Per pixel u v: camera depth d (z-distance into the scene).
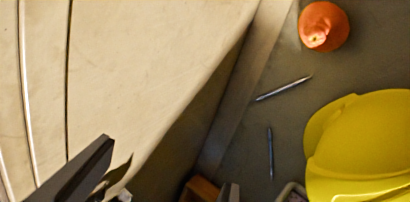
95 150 0.081
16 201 0.242
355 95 0.416
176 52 0.369
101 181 0.393
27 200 0.057
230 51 0.499
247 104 0.564
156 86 0.376
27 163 0.232
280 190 0.585
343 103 0.428
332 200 0.338
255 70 0.530
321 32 0.364
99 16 0.239
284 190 0.526
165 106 0.424
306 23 0.385
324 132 0.423
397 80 0.392
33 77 0.195
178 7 0.320
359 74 0.424
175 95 0.430
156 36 0.319
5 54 0.166
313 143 0.494
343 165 0.333
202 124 0.588
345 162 0.332
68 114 0.273
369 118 0.337
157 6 0.292
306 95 0.488
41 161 0.246
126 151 0.405
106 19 0.248
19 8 0.160
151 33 0.309
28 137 0.223
